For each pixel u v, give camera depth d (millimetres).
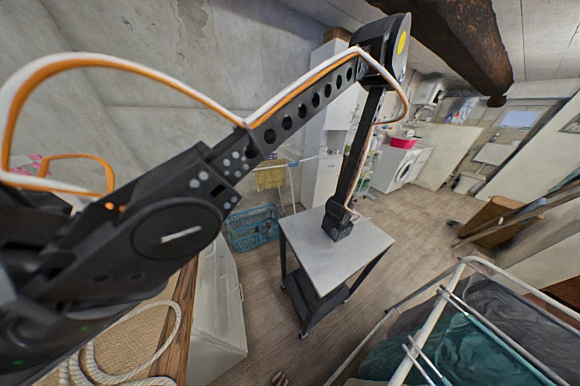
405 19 172
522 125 2146
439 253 1364
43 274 57
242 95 1052
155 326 237
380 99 285
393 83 168
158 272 87
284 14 919
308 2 863
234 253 1250
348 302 963
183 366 210
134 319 242
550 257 888
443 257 1324
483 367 335
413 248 1407
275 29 940
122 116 776
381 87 275
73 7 555
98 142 645
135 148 876
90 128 618
